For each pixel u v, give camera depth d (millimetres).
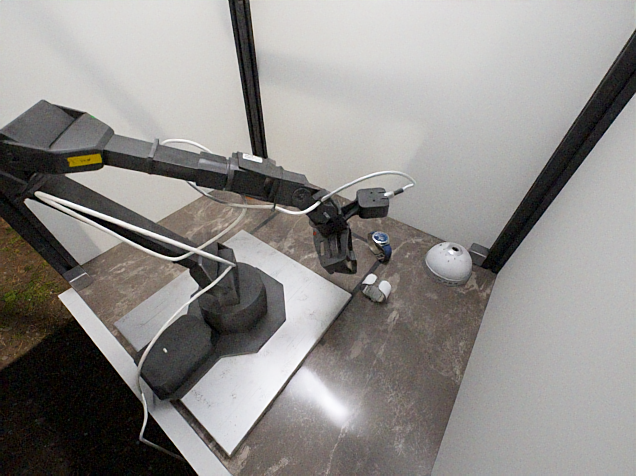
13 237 2033
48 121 297
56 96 533
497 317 493
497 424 291
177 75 693
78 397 1282
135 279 669
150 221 418
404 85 609
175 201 840
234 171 358
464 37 503
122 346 557
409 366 526
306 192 393
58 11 489
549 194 525
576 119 465
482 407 353
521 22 450
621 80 401
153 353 471
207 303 509
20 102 498
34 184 306
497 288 608
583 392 193
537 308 343
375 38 592
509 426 266
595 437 165
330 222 451
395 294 642
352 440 443
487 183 619
